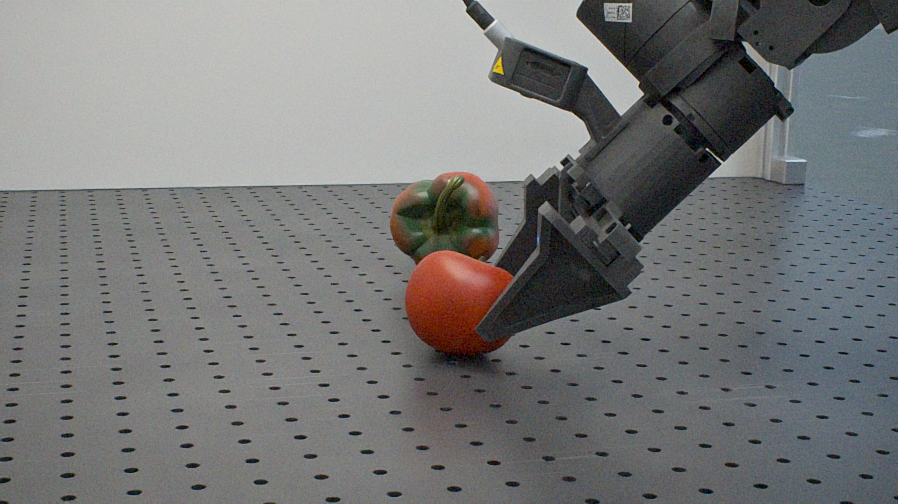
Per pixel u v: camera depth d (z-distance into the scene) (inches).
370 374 27.45
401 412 25.11
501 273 28.28
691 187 27.93
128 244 40.14
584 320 32.35
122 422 24.13
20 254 38.32
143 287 34.64
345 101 52.27
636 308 33.70
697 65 27.01
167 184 50.95
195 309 32.47
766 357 29.55
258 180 51.92
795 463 22.90
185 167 51.02
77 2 48.71
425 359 28.65
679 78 27.18
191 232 42.27
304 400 25.65
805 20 25.95
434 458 22.69
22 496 20.62
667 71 27.24
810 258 40.60
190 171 51.10
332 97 52.09
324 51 51.64
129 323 31.02
